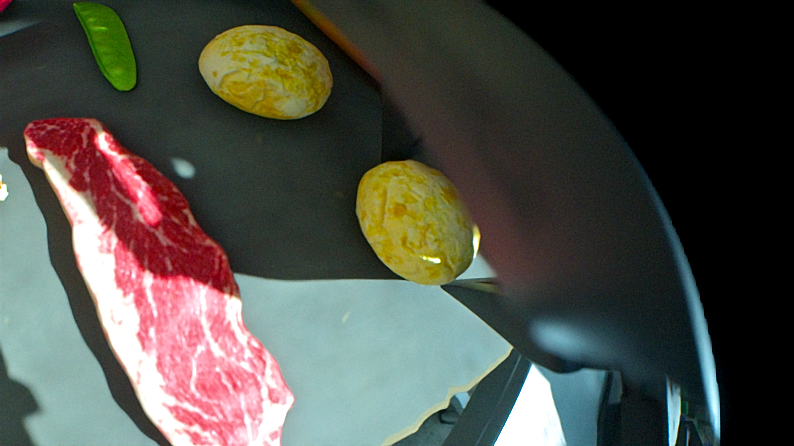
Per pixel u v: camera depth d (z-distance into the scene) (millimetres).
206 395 132
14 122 120
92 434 138
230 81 111
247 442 136
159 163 131
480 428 252
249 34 94
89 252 122
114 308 126
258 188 138
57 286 131
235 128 134
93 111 124
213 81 115
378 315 150
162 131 130
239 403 134
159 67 125
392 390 154
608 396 255
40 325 131
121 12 117
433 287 154
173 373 130
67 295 132
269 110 121
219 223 137
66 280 131
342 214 144
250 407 135
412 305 153
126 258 124
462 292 128
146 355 128
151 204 122
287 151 138
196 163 134
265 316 143
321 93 112
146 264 125
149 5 118
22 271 128
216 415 133
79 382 135
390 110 97
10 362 131
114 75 119
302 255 143
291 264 143
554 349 81
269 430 137
